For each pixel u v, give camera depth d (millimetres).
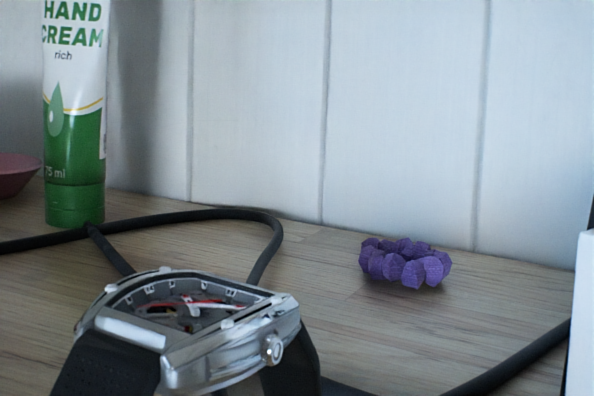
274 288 430
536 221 514
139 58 633
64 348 341
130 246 491
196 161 620
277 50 580
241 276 447
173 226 541
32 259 455
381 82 548
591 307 201
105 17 508
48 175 521
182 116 621
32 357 331
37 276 428
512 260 507
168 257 473
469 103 523
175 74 619
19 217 541
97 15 509
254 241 517
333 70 562
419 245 470
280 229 503
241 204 608
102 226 508
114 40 642
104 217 541
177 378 148
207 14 602
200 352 150
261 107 591
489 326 394
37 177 666
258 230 543
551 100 502
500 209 523
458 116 527
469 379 334
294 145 582
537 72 504
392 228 556
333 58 561
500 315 410
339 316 396
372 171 558
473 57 519
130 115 643
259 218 556
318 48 565
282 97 582
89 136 517
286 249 503
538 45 502
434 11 527
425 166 541
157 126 632
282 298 175
